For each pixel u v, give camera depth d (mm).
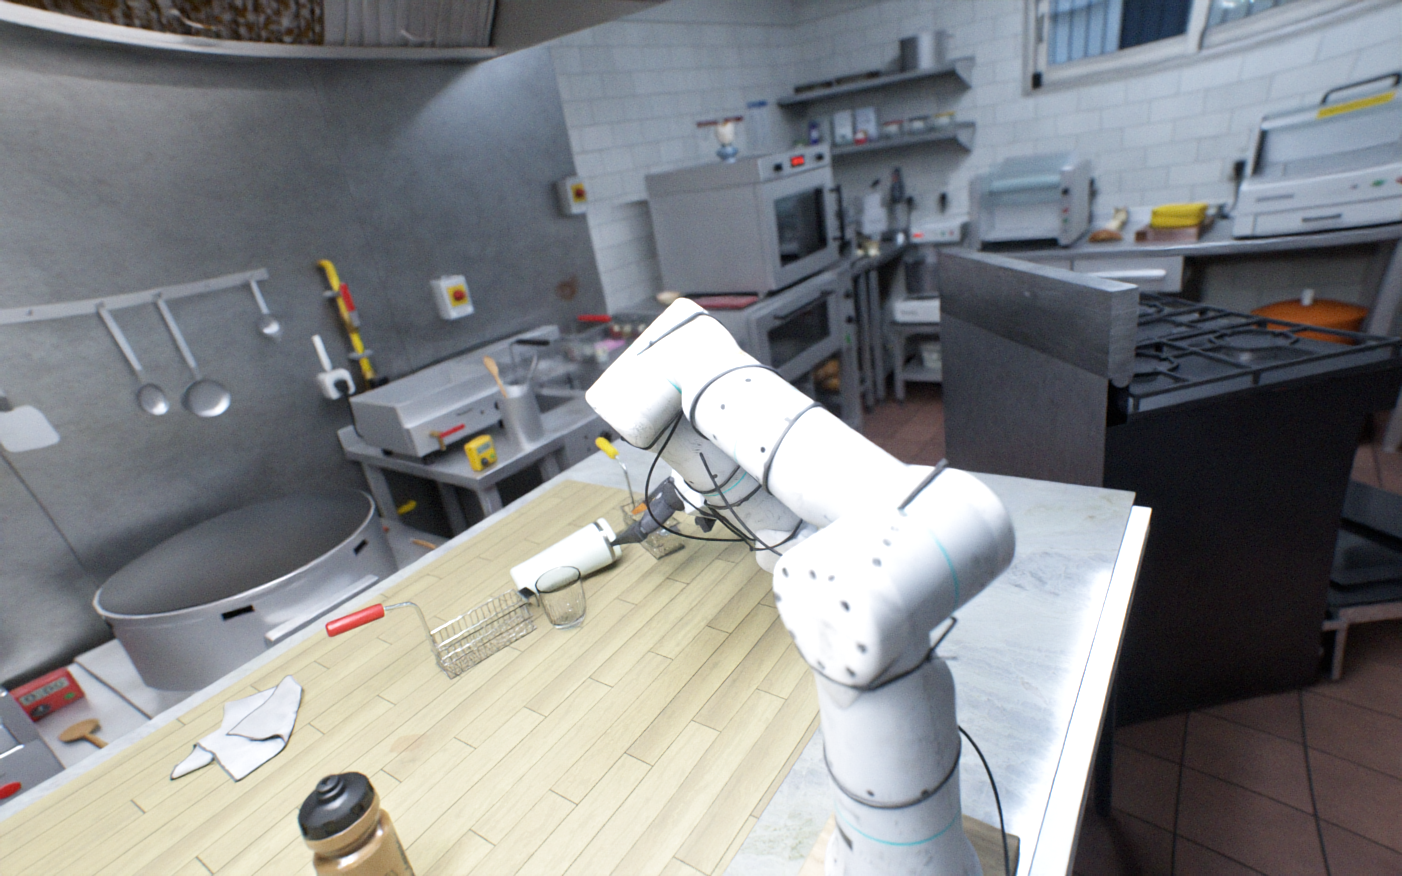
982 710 959
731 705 1036
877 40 4053
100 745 1577
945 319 2188
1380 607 1890
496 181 2781
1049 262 3357
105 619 1653
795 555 584
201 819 1013
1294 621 1857
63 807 1101
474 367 2342
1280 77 3214
